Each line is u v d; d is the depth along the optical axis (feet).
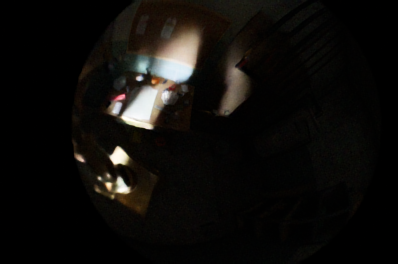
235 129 5.909
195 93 3.231
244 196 5.089
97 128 1.702
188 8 0.821
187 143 4.900
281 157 5.806
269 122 5.800
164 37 1.294
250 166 6.589
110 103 1.044
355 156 1.479
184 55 1.898
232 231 3.332
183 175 3.973
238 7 0.974
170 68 2.186
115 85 1.110
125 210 1.251
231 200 4.540
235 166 5.886
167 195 3.034
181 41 1.541
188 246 1.678
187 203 3.324
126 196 0.770
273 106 4.282
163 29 1.027
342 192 1.447
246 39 1.728
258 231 2.537
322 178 3.024
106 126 2.219
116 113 1.161
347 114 2.310
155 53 1.569
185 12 0.926
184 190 3.612
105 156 0.436
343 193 1.296
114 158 0.944
